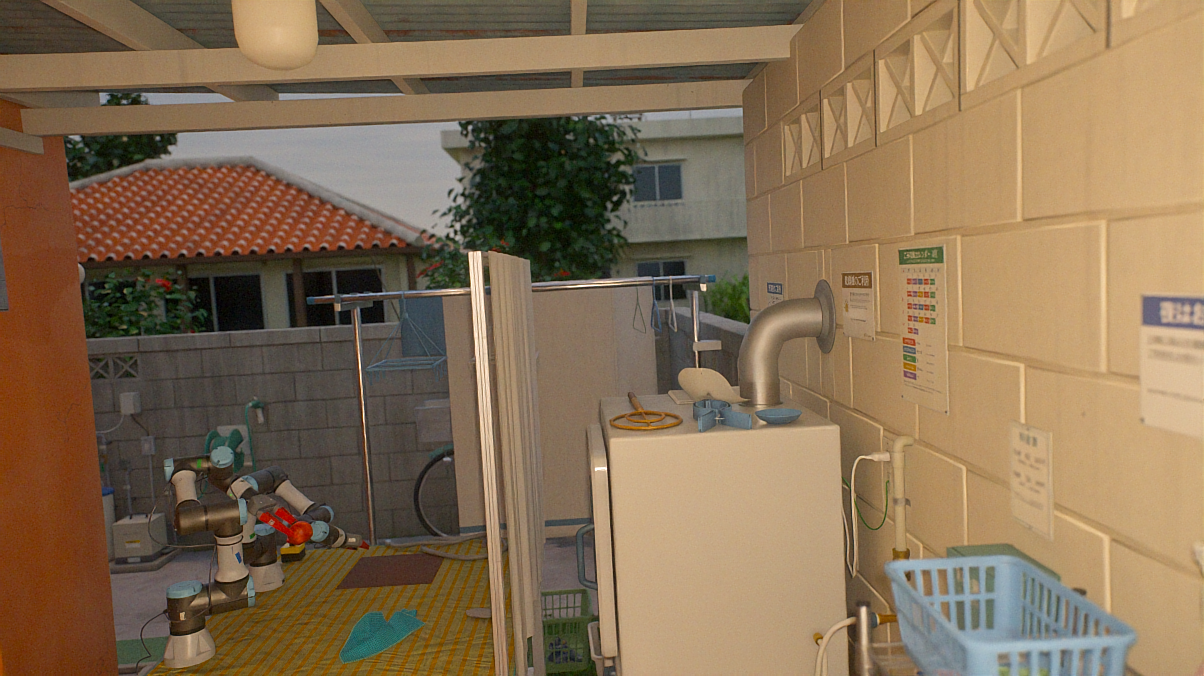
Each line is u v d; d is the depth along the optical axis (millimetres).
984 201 1396
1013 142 1298
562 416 3895
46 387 3168
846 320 2114
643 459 1940
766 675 1991
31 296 3113
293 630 2622
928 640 1024
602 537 2032
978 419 1459
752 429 1958
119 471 6049
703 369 2168
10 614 2919
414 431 6102
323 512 2909
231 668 2387
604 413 2296
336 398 6067
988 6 1393
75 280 3386
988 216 1385
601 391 3889
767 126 2839
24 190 3113
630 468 1940
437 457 5796
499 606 2078
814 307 2256
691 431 1967
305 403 6058
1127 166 1044
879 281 1898
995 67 1402
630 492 1945
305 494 6110
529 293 3249
